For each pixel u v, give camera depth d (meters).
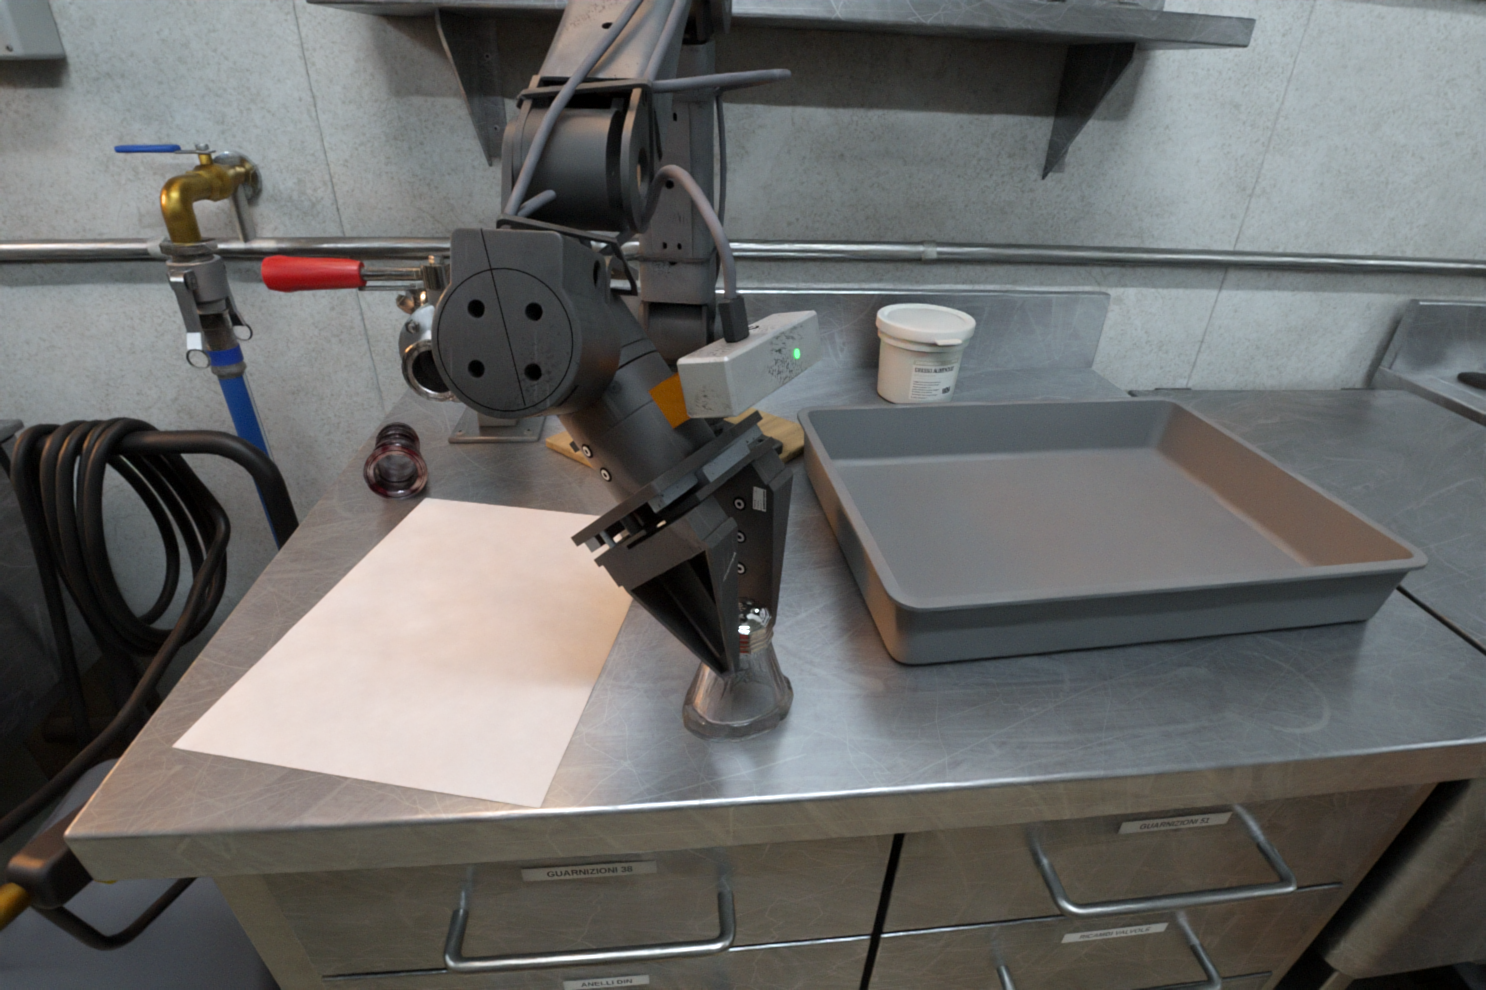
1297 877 0.517
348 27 0.737
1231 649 0.496
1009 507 0.645
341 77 0.759
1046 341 0.956
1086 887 0.490
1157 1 0.793
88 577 0.690
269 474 0.718
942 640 0.459
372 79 0.763
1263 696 0.457
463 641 0.477
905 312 0.849
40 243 0.786
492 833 0.373
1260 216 0.938
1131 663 0.481
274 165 0.794
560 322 0.273
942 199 0.889
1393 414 0.899
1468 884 0.569
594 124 0.332
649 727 0.422
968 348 0.950
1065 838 0.456
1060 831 0.451
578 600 0.518
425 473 0.627
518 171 0.335
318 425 0.954
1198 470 0.696
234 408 0.787
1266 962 0.585
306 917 0.420
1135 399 0.728
